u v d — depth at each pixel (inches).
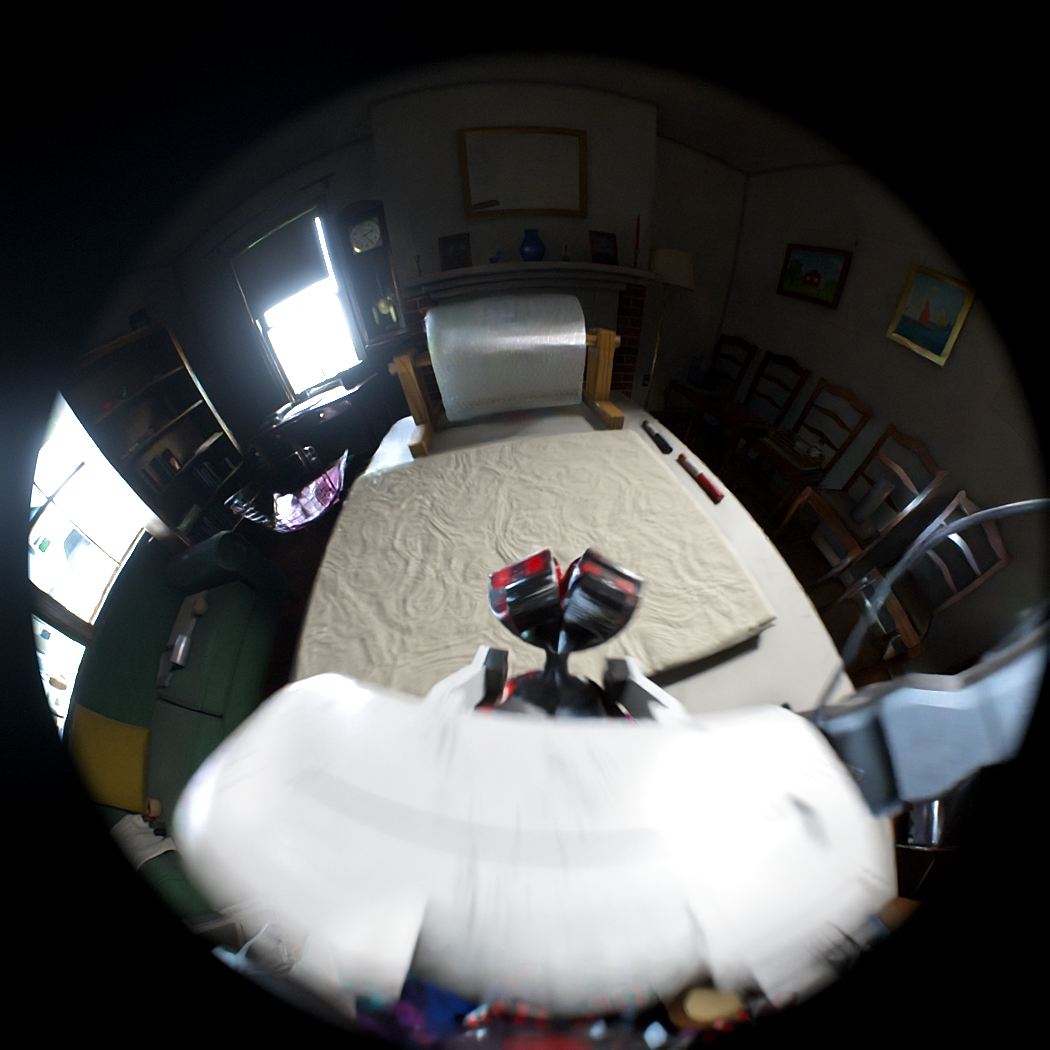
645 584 10.89
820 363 31.67
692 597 10.35
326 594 11.09
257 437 41.58
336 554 12.73
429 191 17.27
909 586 18.60
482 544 12.61
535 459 17.00
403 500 15.16
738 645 9.64
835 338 24.64
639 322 48.05
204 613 23.18
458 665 9.10
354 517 14.58
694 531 12.65
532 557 5.58
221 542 24.51
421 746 2.19
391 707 2.59
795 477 38.14
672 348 64.14
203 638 20.61
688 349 64.20
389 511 14.62
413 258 28.79
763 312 39.21
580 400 26.15
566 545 12.36
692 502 14.04
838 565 30.53
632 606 4.93
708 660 9.44
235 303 20.73
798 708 7.39
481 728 2.56
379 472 17.63
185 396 21.32
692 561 11.50
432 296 35.20
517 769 2.11
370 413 65.68
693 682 8.97
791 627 9.74
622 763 2.19
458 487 15.53
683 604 10.19
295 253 20.18
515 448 18.05
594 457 16.97
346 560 12.41
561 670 4.62
